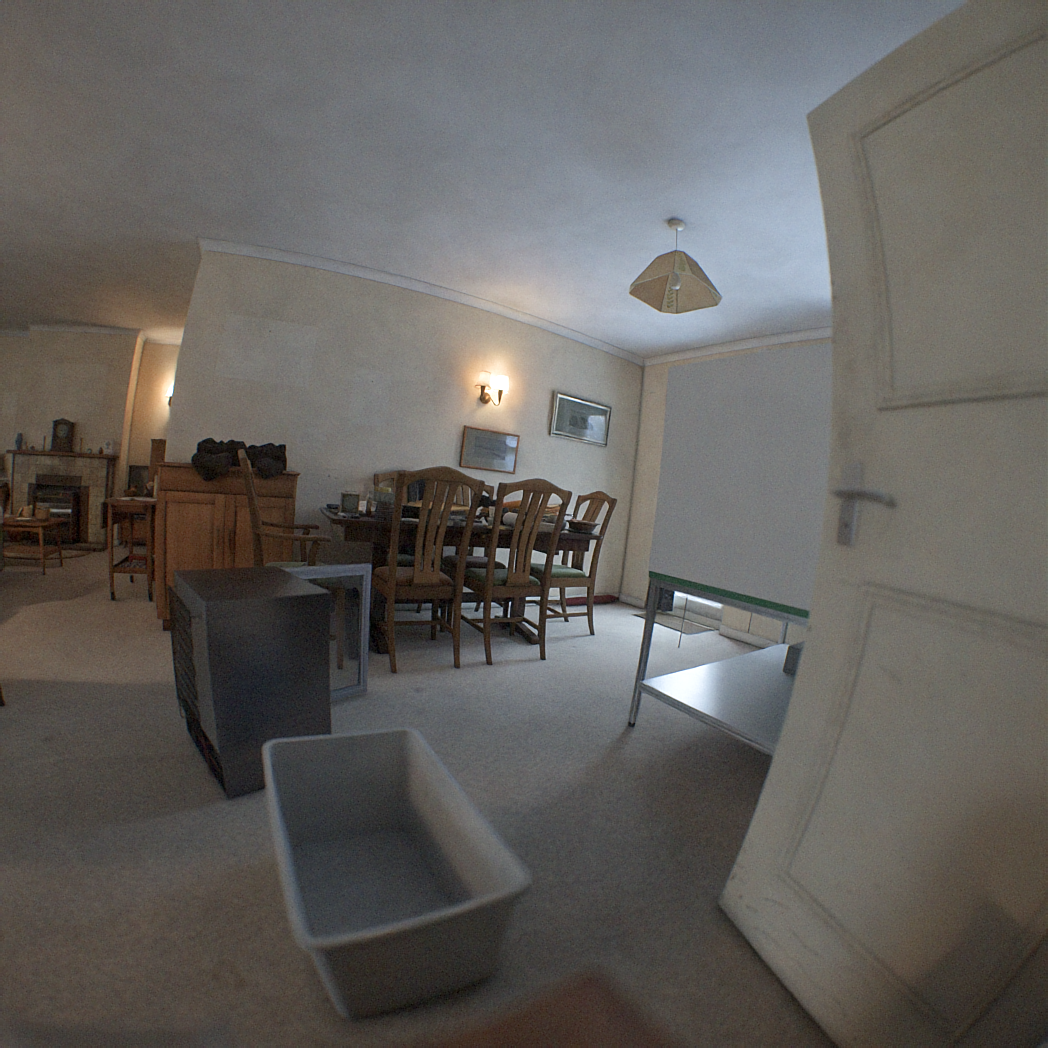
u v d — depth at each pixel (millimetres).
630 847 1104
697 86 1059
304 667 1222
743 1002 562
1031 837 285
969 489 481
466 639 2892
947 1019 253
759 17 691
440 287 3137
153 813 851
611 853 1077
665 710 2075
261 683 1108
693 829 1182
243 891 726
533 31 915
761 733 1392
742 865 822
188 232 2045
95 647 1647
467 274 2909
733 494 1508
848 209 652
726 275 2426
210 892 686
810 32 678
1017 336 378
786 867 698
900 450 608
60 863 543
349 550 3117
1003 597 416
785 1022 489
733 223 1874
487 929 607
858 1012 401
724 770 1528
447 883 870
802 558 1275
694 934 772
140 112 964
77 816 705
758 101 1049
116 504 2222
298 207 1985
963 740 437
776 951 639
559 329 3801
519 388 3698
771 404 1375
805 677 780
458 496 3433
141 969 421
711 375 1588
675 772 1519
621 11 794
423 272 2897
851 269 676
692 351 3869
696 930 784
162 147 1232
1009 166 303
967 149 362
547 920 826
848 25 593
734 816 1237
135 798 873
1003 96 252
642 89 1131
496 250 2540
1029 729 340
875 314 631
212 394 2449
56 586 2270
